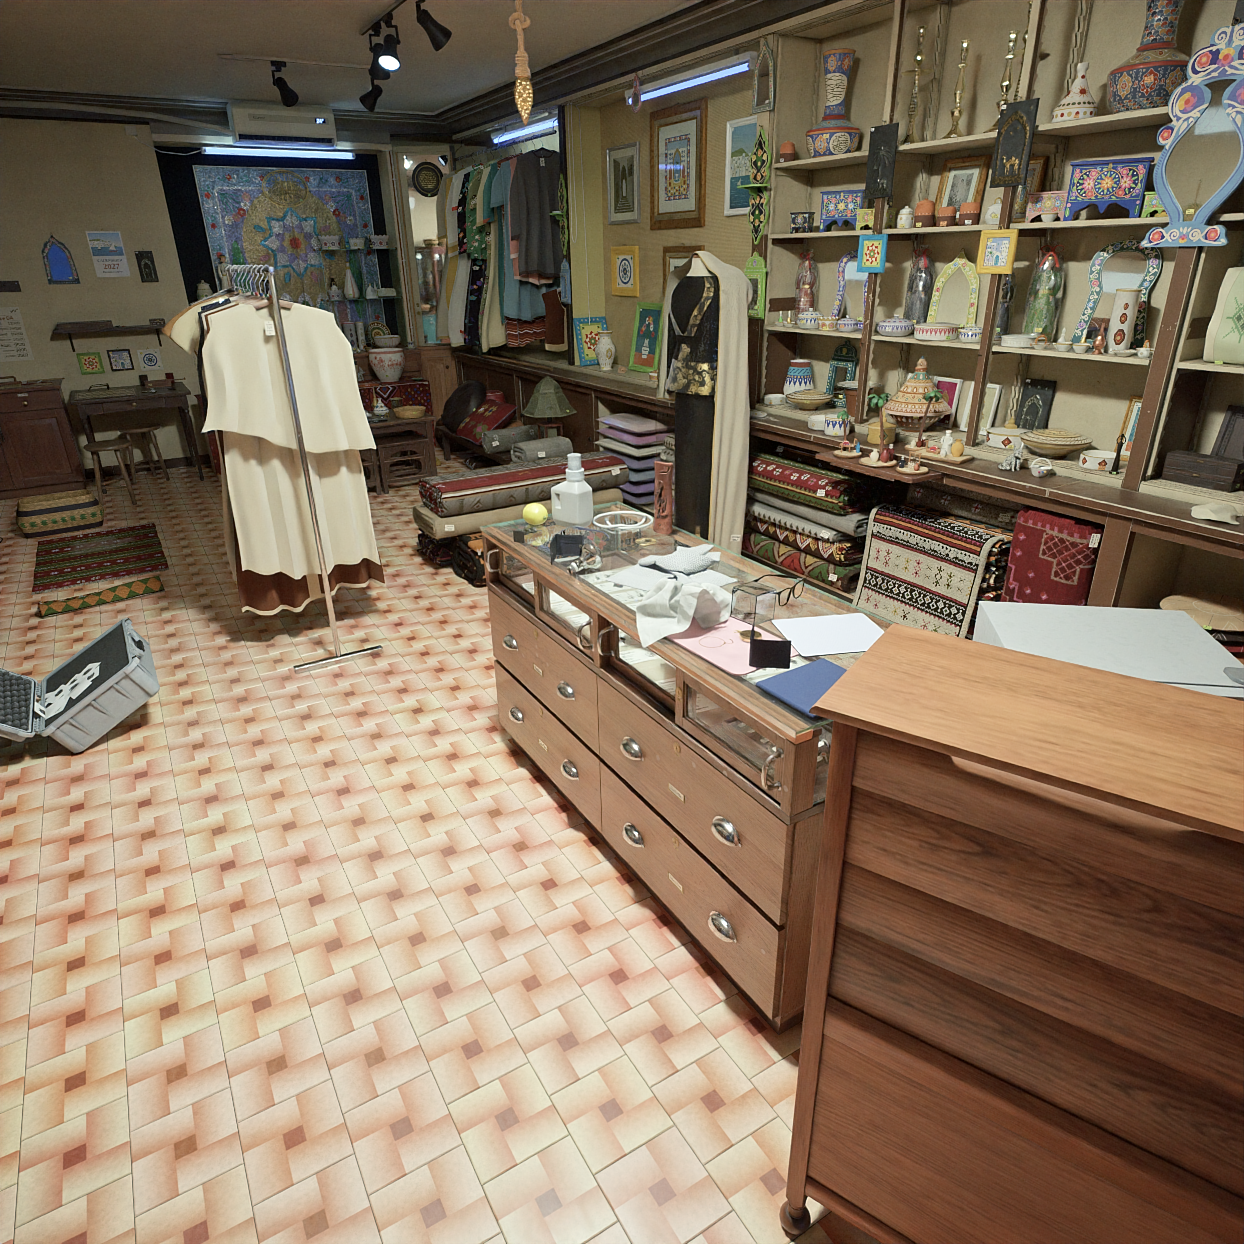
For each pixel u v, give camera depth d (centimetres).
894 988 121.6
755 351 465.2
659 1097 180.7
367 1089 183.8
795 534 441.2
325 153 716.9
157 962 218.4
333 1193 163.5
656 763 207.6
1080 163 299.9
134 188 661.8
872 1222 141.8
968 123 360.0
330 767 300.6
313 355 333.5
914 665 118.4
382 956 218.9
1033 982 107.8
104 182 651.0
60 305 663.0
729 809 182.6
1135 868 94.6
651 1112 177.6
